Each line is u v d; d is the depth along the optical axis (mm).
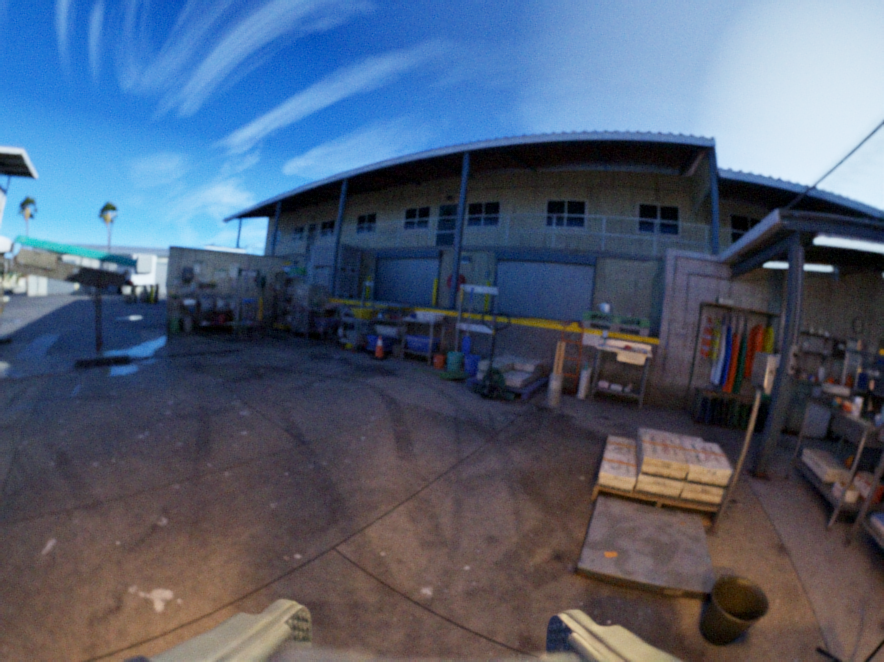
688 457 1876
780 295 3600
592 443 3185
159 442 1845
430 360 6996
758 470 2173
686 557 1280
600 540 1534
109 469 1255
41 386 1639
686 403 4521
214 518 1332
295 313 8248
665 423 3888
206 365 4243
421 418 3545
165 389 2911
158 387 2905
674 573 1179
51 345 2980
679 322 4564
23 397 1239
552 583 1308
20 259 1722
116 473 1262
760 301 3808
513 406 4317
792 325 1995
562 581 1319
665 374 4721
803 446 2717
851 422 1194
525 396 4579
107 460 1324
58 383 1919
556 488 2276
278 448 2341
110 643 317
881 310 2364
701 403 3934
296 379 4362
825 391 1765
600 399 5001
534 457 2809
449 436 3136
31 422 1062
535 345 5839
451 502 2017
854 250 2081
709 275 4231
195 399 2883
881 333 2386
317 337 8552
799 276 1900
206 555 1052
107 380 2582
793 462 1977
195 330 7226
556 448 3030
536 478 2425
